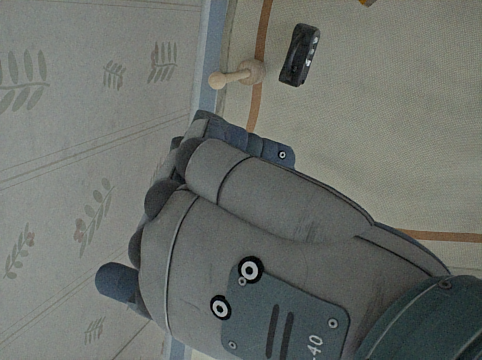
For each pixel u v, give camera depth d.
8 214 0.463
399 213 0.523
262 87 0.532
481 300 0.156
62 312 0.576
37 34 0.452
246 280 0.189
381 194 0.524
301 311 0.181
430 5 0.480
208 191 0.199
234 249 0.193
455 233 0.514
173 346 0.619
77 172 0.550
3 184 0.449
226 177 0.195
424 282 0.172
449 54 0.483
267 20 0.518
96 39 0.536
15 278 0.489
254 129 0.543
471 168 0.498
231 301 0.194
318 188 0.191
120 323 0.719
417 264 0.176
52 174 0.511
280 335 0.187
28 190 0.482
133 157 0.660
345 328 0.176
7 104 0.435
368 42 0.499
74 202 0.556
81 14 0.504
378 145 0.515
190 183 0.203
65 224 0.548
